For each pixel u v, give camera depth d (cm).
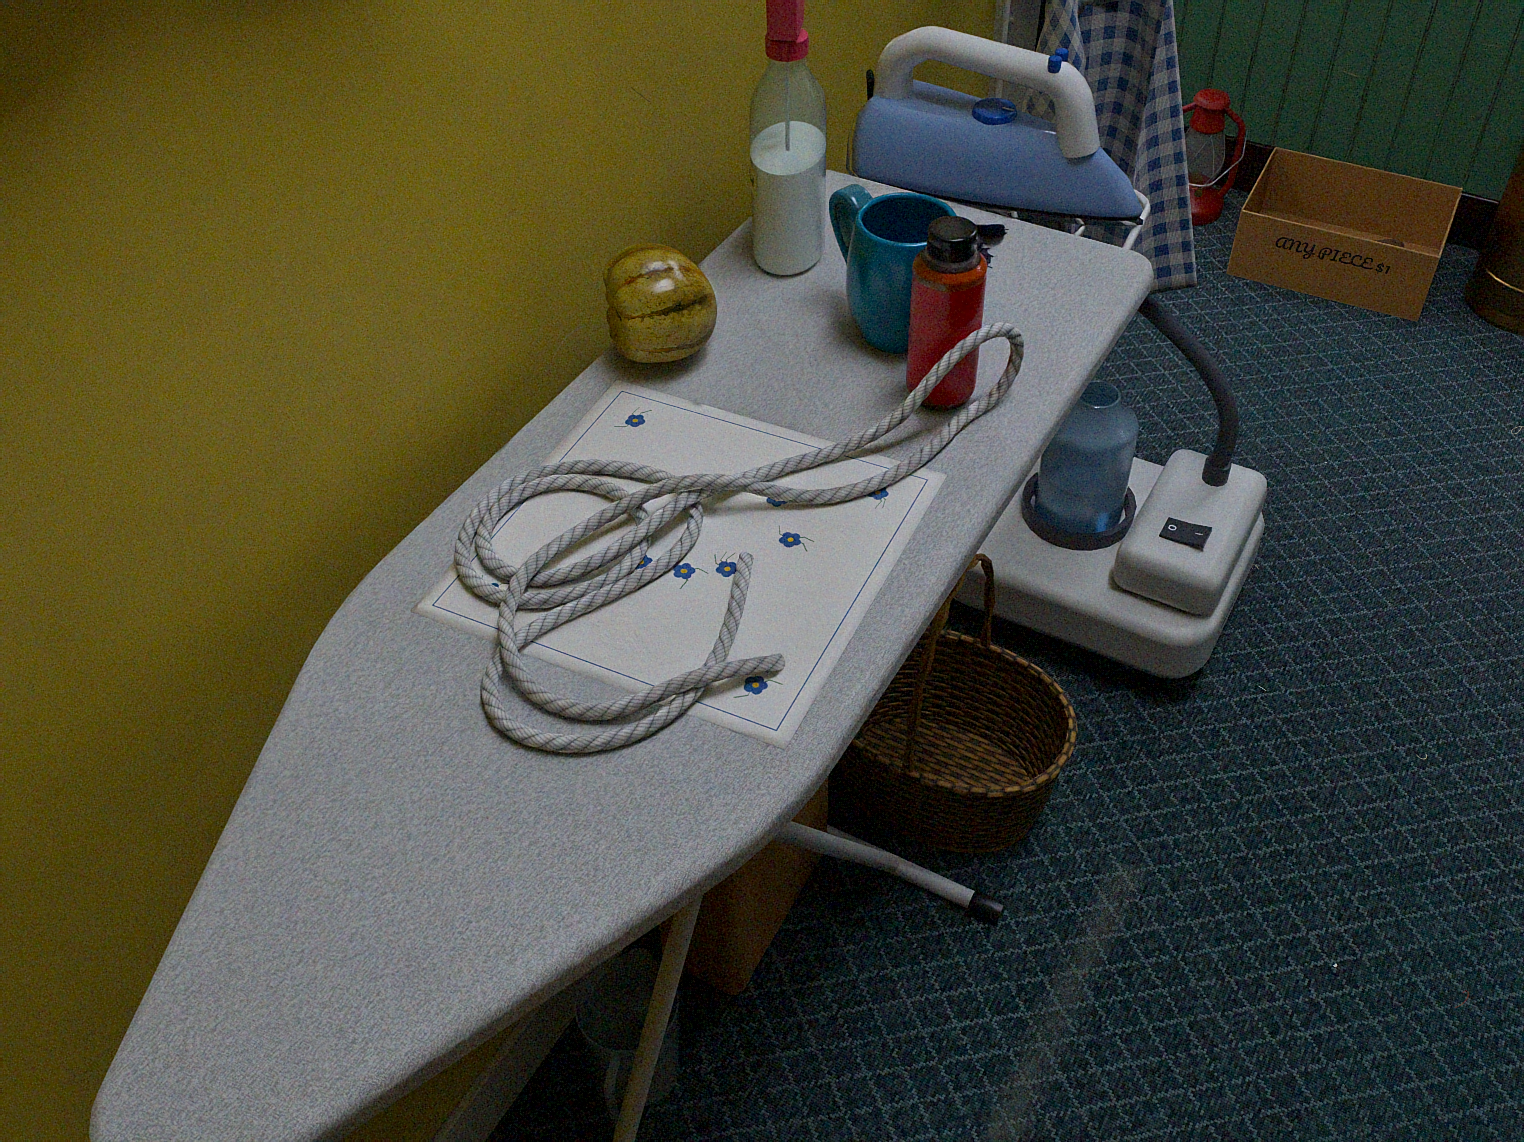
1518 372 251.9
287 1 81.2
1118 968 171.0
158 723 92.0
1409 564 218.4
